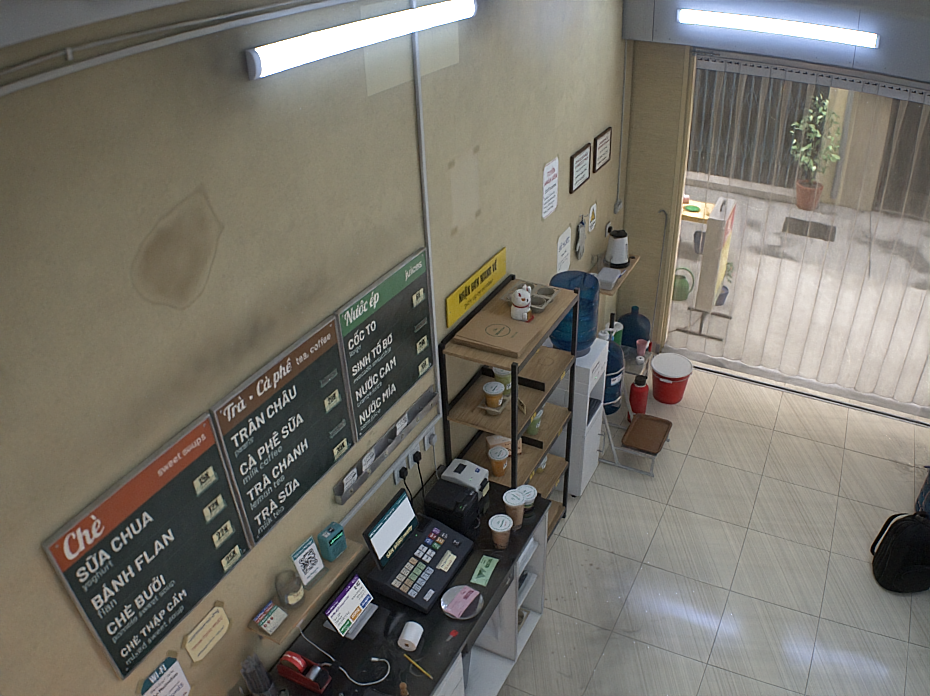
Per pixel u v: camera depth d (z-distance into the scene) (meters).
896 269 6.906
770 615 3.558
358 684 2.365
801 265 6.981
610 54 4.176
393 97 2.316
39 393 1.403
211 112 1.652
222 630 2.130
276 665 2.427
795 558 3.870
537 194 3.634
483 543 2.908
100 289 1.492
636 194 5.102
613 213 4.975
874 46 3.602
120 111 1.421
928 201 8.597
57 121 1.292
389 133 2.348
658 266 5.307
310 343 2.208
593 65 3.951
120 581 1.692
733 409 5.051
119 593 1.695
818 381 5.301
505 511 3.057
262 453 2.114
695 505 4.271
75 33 1.269
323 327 2.250
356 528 2.762
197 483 1.880
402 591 2.633
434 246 2.806
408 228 2.601
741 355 5.633
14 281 1.295
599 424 4.320
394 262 2.571
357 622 2.563
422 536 2.840
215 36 1.595
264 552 2.256
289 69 1.852
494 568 2.795
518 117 3.218
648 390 4.828
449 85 2.613
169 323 1.700
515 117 3.189
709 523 4.142
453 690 2.531
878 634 3.386
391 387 2.723
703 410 5.055
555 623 3.601
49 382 1.421
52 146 1.298
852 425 4.839
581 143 4.058
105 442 1.594
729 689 3.212
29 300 1.336
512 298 3.128
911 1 0.630
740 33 3.953
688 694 3.207
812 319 6.083
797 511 4.178
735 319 6.107
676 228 5.193
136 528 1.712
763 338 5.839
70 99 1.304
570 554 3.992
